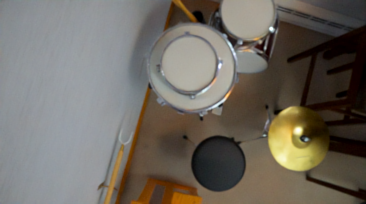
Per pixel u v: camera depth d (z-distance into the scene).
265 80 1.485
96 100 0.634
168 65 0.695
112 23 0.605
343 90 1.519
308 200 1.453
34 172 0.429
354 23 1.350
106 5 0.543
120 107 0.890
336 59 1.530
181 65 0.698
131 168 1.388
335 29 1.430
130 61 0.861
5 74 0.304
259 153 1.450
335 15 1.345
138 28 0.852
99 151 0.777
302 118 1.005
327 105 0.984
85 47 0.496
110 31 0.606
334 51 1.399
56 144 0.482
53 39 0.383
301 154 0.991
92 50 0.533
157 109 1.423
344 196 1.471
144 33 0.957
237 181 1.005
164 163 1.404
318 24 1.424
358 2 1.227
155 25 1.124
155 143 1.408
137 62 0.967
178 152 1.415
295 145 0.986
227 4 0.843
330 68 1.523
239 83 1.471
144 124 1.411
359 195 1.057
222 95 0.755
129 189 1.379
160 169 1.400
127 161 1.307
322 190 1.464
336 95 1.502
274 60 1.498
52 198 0.528
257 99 1.473
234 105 1.459
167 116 1.424
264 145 1.456
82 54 0.492
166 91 0.742
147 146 1.404
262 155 1.451
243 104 1.464
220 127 1.444
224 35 0.768
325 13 1.341
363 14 1.310
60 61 0.419
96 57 0.563
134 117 1.202
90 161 0.715
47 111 0.420
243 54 1.125
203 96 0.750
